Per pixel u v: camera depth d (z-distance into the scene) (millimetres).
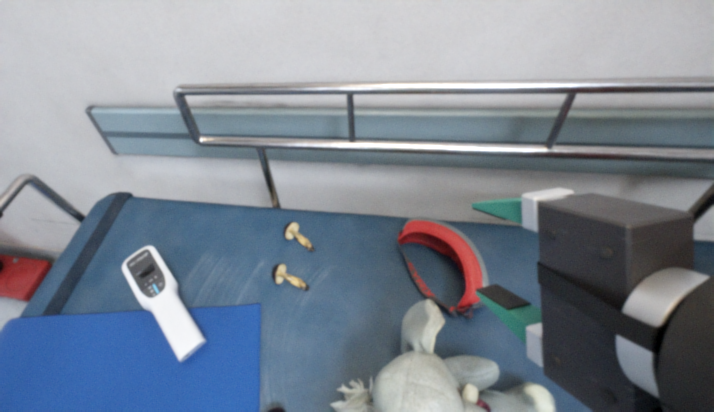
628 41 577
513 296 290
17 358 643
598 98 650
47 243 1638
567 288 210
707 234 815
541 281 231
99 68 845
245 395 550
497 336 553
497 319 569
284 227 750
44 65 875
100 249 784
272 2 652
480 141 738
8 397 602
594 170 731
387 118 747
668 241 188
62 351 642
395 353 560
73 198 1299
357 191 956
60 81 902
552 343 230
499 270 620
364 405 489
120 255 765
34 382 613
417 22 624
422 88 578
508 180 825
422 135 759
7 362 641
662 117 628
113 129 951
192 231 779
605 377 202
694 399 149
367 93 605
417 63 675
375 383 406
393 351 562
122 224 822
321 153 855
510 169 774
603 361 202
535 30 593
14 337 671
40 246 1680
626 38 575
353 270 662
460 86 564
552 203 224
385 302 614
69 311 695
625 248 184
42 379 614
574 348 217
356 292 634
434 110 723
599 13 558
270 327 616
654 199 778
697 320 154
